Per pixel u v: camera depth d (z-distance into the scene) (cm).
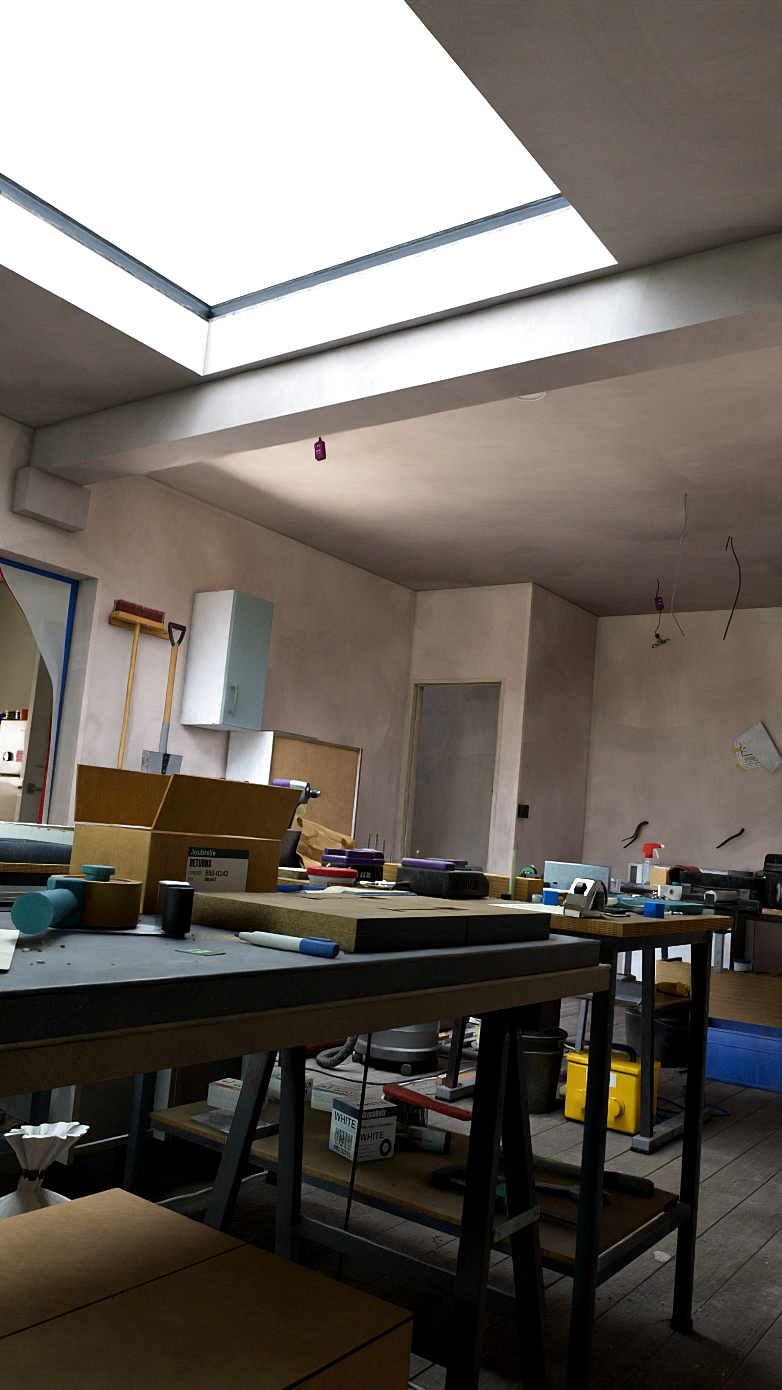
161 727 537.1
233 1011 91.6
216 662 537.9
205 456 428.4
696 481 467.1
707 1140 338.1
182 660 549.2
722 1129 353.4
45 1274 120.5
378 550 630.5
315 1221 174.0
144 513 528.0
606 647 749.8
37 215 339.3
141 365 396.1
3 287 343.5
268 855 154.7
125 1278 121.5
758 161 248.4
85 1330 108.3
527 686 668.4
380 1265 164.3
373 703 688.5
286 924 120.8
